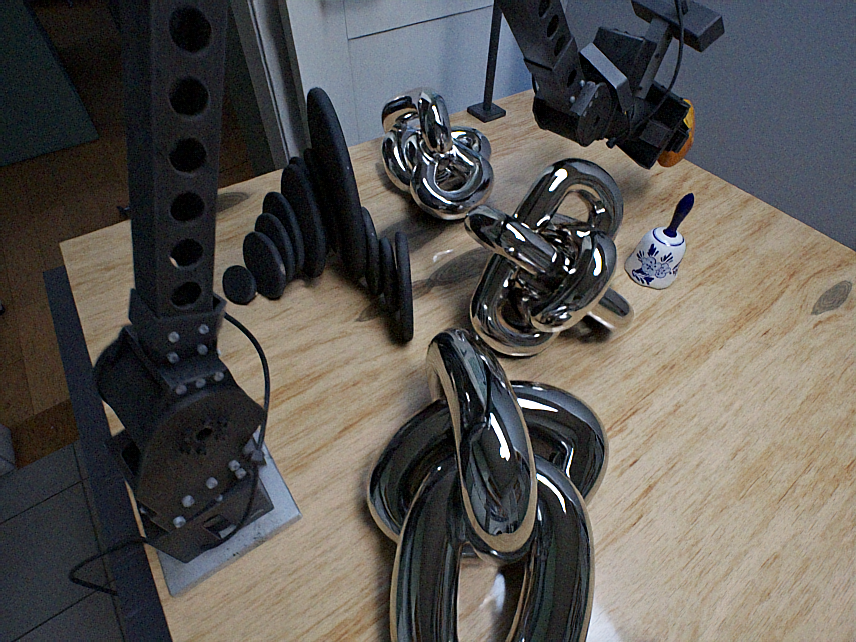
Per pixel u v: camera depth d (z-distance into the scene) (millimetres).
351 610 377
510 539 285
